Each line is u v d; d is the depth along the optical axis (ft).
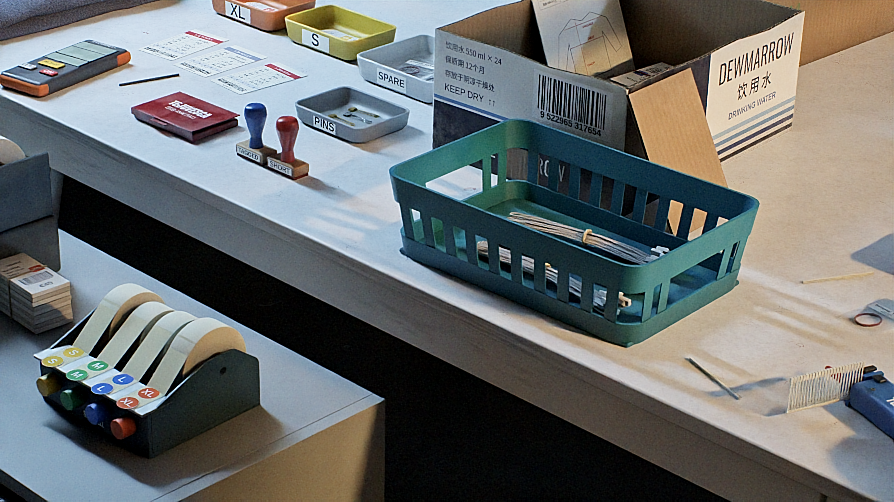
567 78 6.106
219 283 12.175
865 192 6.403
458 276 5.731
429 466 10.255
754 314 5.574
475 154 6.077
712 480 5.148
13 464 5.464
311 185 6.345
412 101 7.068
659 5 7.103
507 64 6.262
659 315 5.407
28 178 6.344
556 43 6.863
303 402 5.822
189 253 12.562
